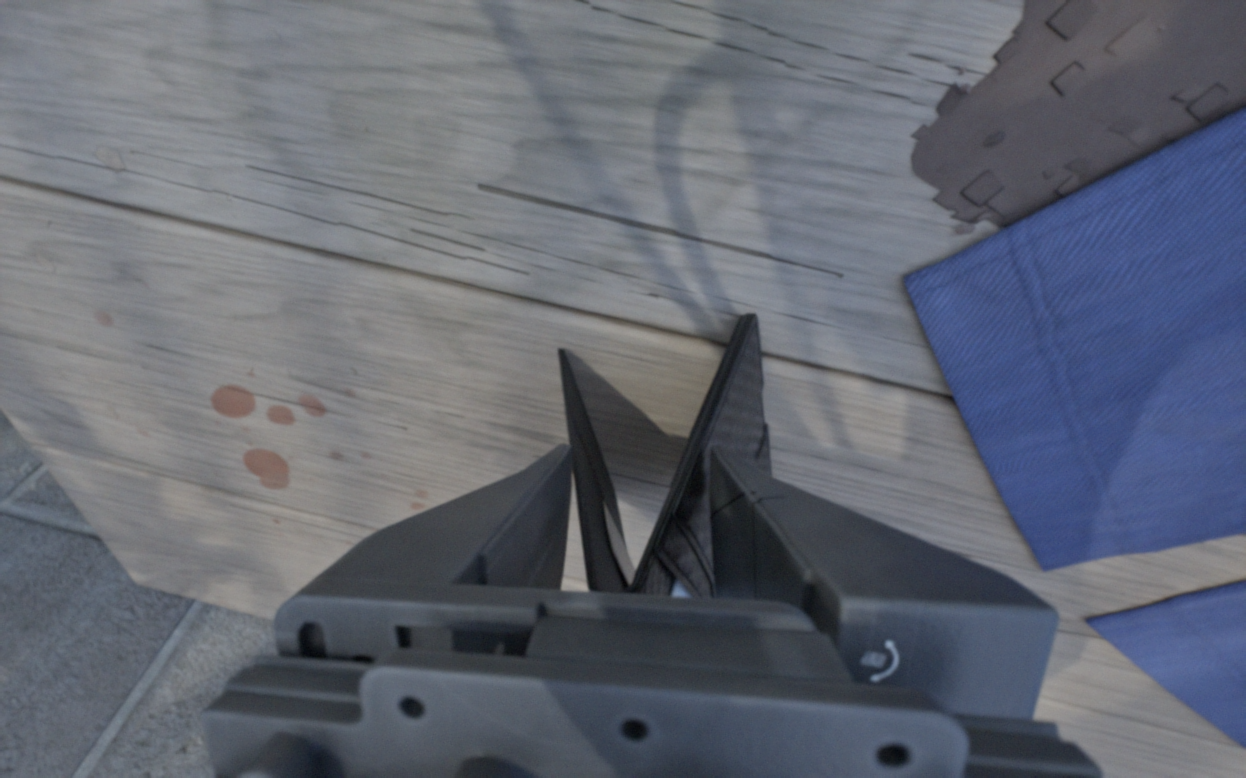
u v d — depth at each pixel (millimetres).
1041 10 109
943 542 217
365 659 70
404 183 159
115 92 158
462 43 133
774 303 162
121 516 342
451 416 222
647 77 130
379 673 52
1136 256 132
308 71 144
